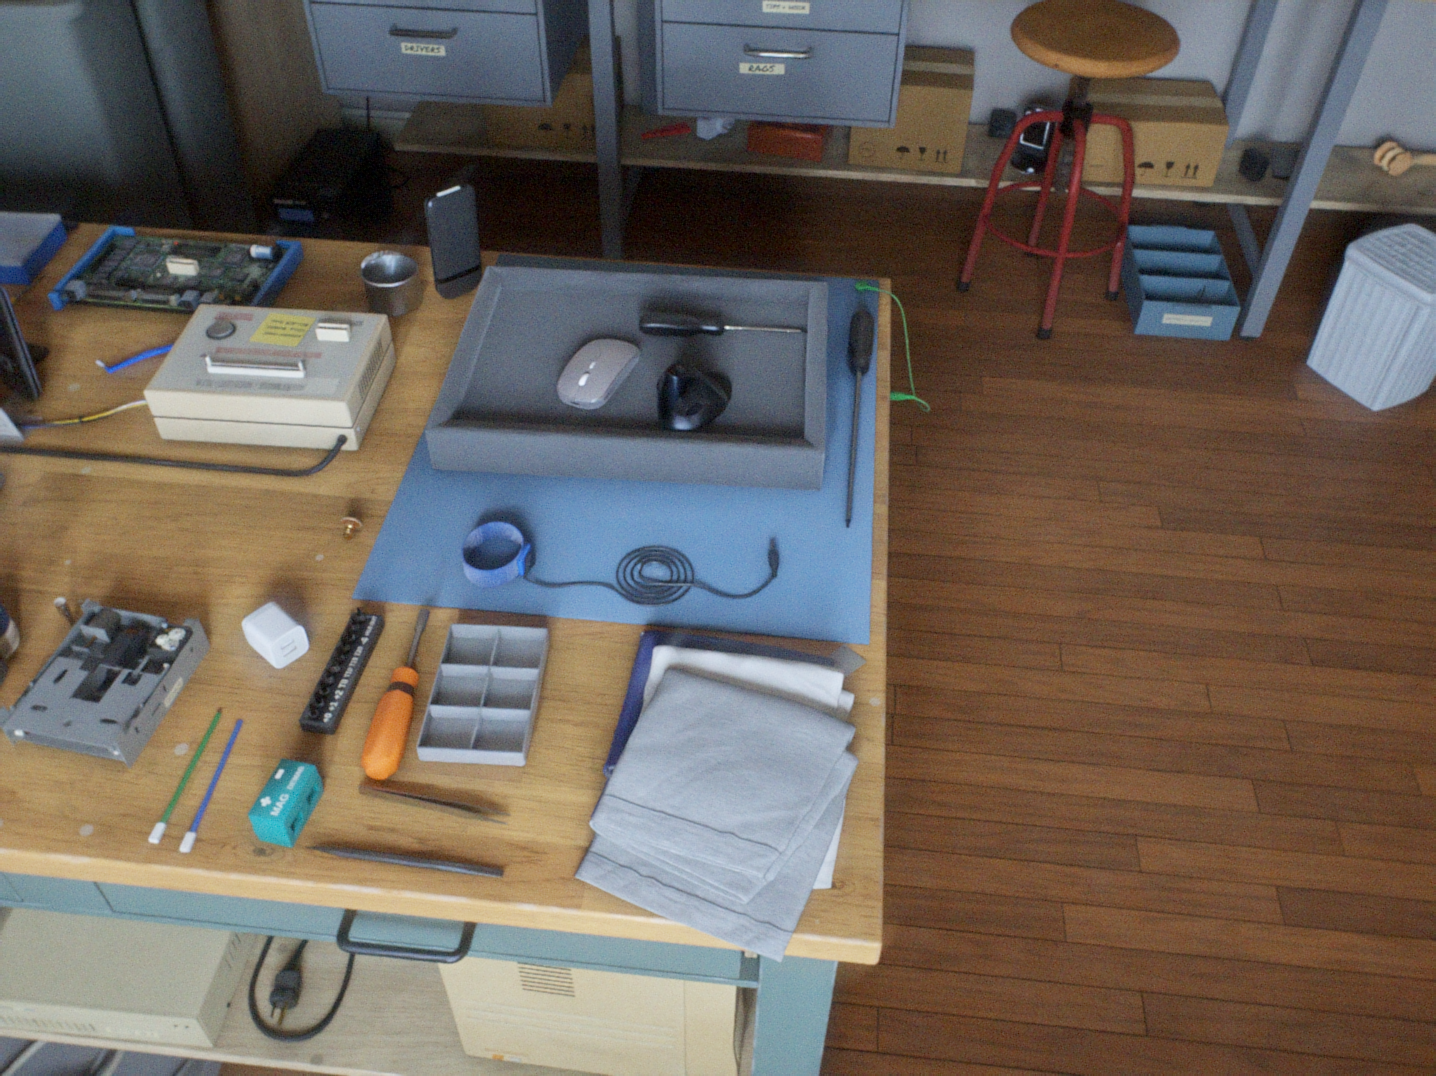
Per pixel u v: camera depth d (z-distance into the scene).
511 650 1.057
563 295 1.381
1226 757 1.912
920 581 2.170
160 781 0.962
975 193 3.128
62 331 1.380
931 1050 1.585
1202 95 2.839
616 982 1.154
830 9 2.286
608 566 1.129
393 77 2.471
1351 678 2.026
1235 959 1.678
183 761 0.976
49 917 1.365
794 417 1.233
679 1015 1.184
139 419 1.273
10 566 1.124
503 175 3.168
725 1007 1.159
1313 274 2.880
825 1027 1.040
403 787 0.961
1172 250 2.893
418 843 0.926
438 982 1.392
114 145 1.923
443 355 1.356
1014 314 2.752
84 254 1.452
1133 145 2.547
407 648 1.060
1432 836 1.816
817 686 1.001
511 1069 1.324
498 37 2.391
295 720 1.005
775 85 2.398
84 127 1.878
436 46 2.416
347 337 1.259
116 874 0.922
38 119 1.866
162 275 1.435
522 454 1.197
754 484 1.202
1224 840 1.808
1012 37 2.393
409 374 1.332
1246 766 1.901
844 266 2.883
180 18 2.116
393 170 3.175
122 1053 1.547
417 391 1.311
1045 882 1.756
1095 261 2.910
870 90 2.384
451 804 0.944
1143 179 2.839
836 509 1.186
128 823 0.935
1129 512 2.301
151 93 2.030
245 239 1.520
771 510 1.184
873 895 0.899
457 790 0.959
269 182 2.842
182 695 1.022
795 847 0.909
